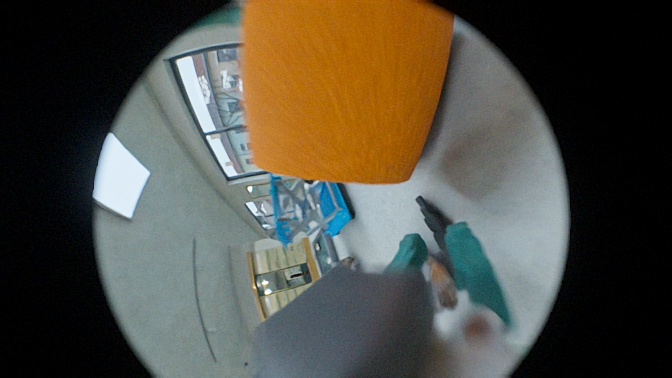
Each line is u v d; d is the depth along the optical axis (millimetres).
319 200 355
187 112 643
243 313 1702
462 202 69
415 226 121
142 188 378
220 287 1457
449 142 66
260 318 1767
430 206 98
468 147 53
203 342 609
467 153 55
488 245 51
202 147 1121
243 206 2933
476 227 60
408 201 125
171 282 594
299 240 2719
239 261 2132
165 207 698
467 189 63
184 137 824
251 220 3714
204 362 441
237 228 2873
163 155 600
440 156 78
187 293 757
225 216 2289
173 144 721
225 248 2023
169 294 514
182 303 627
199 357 433
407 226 132
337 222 284
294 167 50
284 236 250
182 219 975
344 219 246
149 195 476
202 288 1042
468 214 66
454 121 54
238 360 915
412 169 65
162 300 408
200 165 1327
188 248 1004
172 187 808
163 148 577
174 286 614
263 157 53
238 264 2100
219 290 1399
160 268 511
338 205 260
